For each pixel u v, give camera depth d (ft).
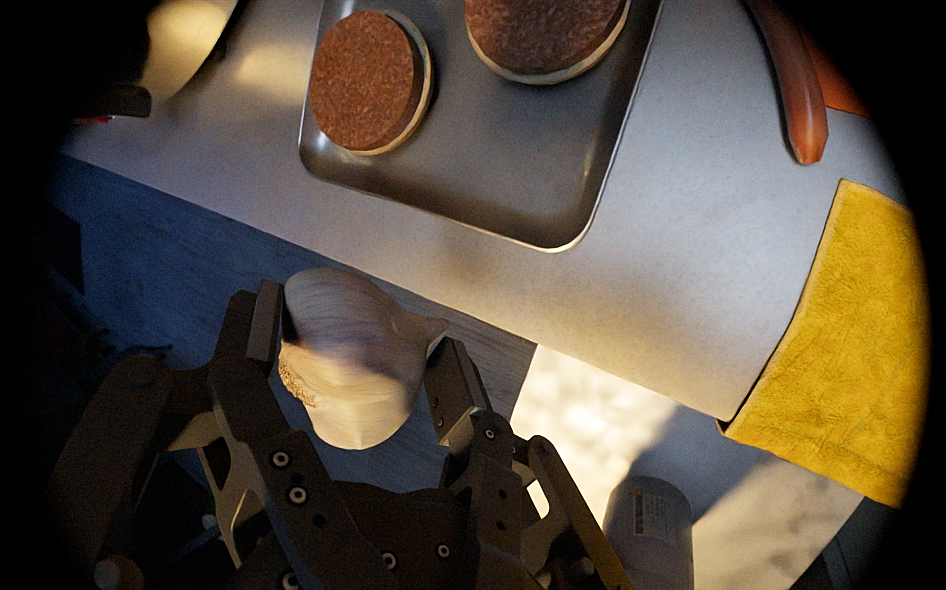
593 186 0.766
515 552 0.290
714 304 0.761
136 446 0.209
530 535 0.407
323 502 0.237
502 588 0.251
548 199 0.834
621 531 1.168
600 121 0.749
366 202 1.041
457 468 0.433
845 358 0.673
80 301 8.761
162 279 6.662
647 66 0.700
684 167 0.723
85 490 0.176
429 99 0.832
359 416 0.433
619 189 0.782
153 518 10.036
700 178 0.716
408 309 4.559
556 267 0.876
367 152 0.910
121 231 6.989
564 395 1.457
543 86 0.777
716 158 0.695
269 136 1.127
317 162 1.025
